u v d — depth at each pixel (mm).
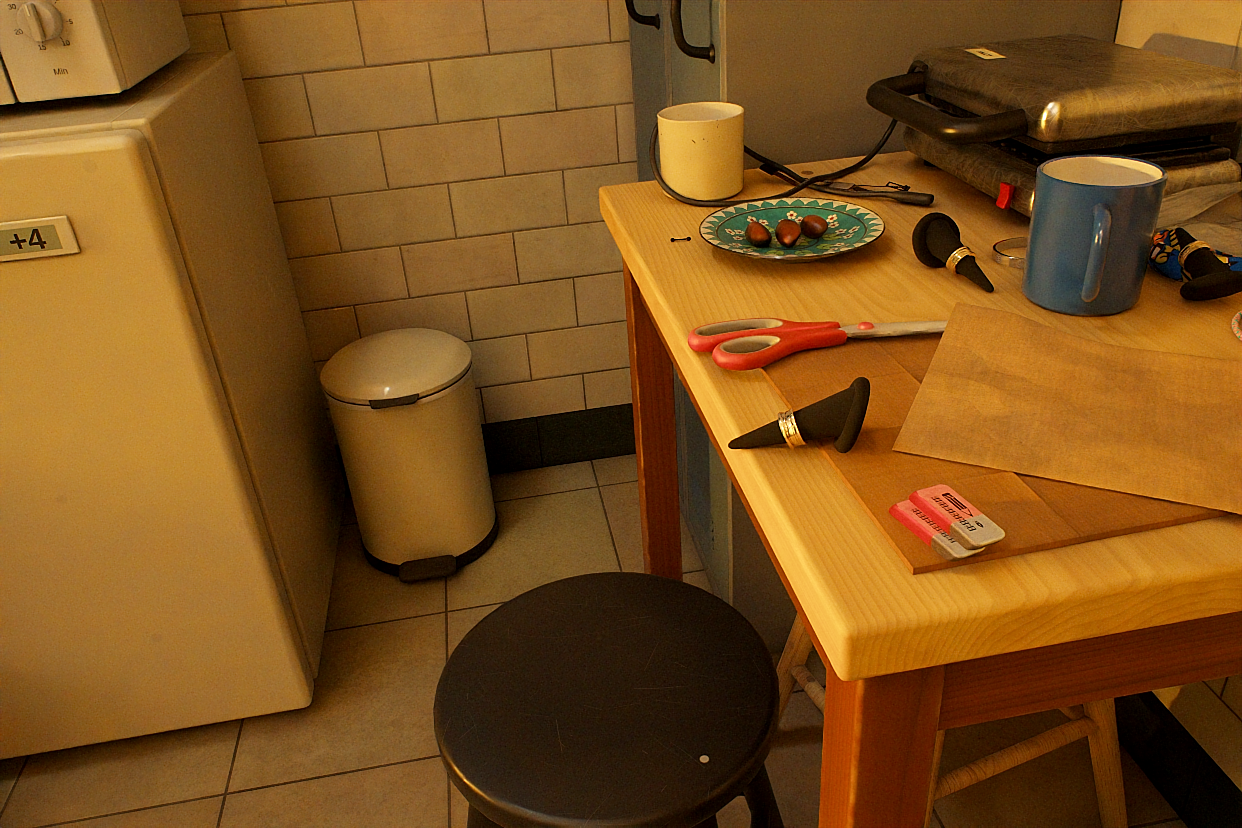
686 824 696
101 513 1152
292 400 1502
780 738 1299
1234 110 773
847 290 730
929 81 931
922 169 994
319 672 1473
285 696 1333
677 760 727
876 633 412
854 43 1024
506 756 742
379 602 1609
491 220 1682
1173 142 819
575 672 818
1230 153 850
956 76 884
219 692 1311
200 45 1475
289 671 1313
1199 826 1119
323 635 1483
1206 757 1090
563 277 1755
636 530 1734
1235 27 903
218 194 1246
